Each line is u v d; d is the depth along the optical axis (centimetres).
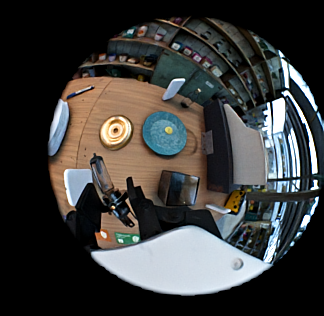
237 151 24.6
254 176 18.5
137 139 19.2
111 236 8.5
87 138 10.2
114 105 15.0
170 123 25.3
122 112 16.7
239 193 37.9
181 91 111.7
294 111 58.8
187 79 87.2
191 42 39.2
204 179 31.2
